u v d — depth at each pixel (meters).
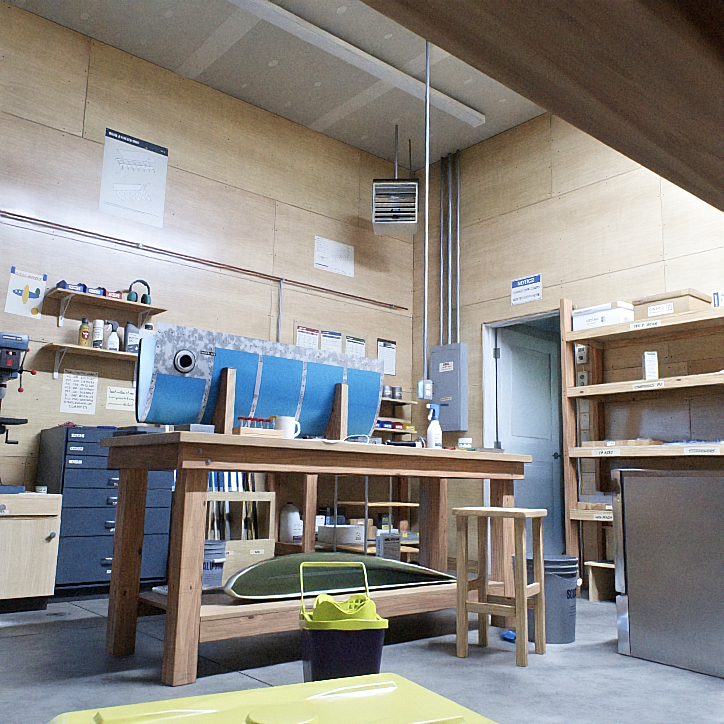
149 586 4.357
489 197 6.167
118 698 2.295
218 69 5.313
